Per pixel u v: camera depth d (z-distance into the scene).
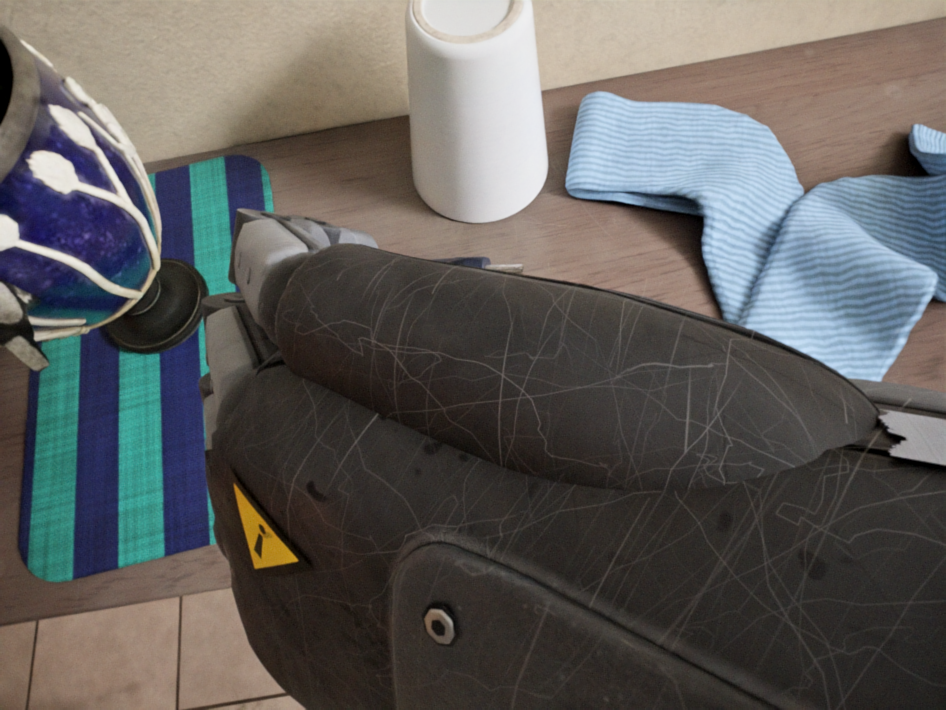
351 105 0.304
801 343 0.236
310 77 0.282
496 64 0.201
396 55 0.277
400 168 0.299
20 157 0.147
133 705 0.922
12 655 0.966
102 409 0.259
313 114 0.306
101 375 0.266
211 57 0.261
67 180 0.158
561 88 0.311
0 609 0.232
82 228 0.167
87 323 0.205
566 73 0.308
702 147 0.277
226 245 0.288
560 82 0.313
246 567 0.056
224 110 0.293
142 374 0.264
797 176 0.278
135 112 0.285
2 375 0.272
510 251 0.275
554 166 0.292
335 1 0.244
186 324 0.266
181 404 0.257
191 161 0.312
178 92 0.277
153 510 0.240
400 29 0.263
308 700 0.057
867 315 0.231
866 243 0.233
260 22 0.248
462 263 0.247
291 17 0.248
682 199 0.272
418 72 0.213
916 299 0.218
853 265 0.233
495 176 0.252
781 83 0.300
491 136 0.230
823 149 0.282
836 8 0.295
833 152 0.281
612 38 0.289
